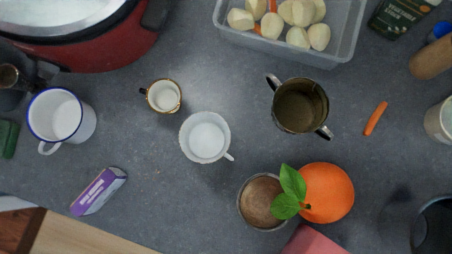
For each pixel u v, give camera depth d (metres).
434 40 0.640
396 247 0.550
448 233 0.563
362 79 0.651
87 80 0.649
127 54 0.587
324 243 0.488
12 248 1.488
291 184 0.551
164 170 0.628
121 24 0.501
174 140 0.635
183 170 0.628
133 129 0.637
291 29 0.630
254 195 0.608
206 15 0.666
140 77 0.650
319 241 0.489
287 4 0.631
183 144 0.578
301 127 0.636
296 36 0.622
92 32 0.483
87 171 0.627
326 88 0.648
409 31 0.663
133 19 0.516
